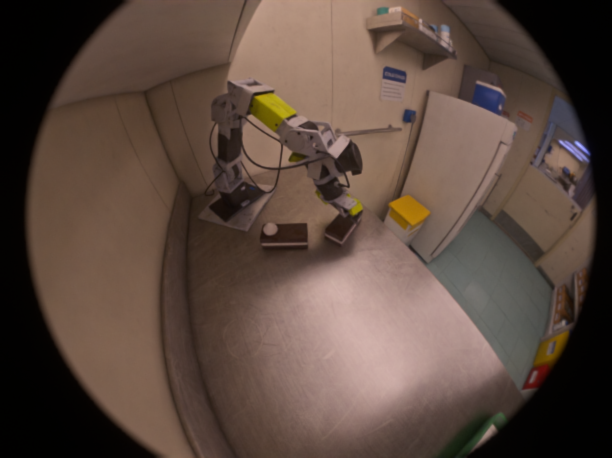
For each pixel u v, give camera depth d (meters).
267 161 0.699
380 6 0.343
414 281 0.345
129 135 0.236
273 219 0.511
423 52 0.560
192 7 0.053
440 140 0.835
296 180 0.661
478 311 0.879
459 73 0.757
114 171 0.185
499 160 0.525
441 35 0.387
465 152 0.708
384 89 0.680
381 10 0.326
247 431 0.131
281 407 0.176
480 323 0.801
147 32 0.053
